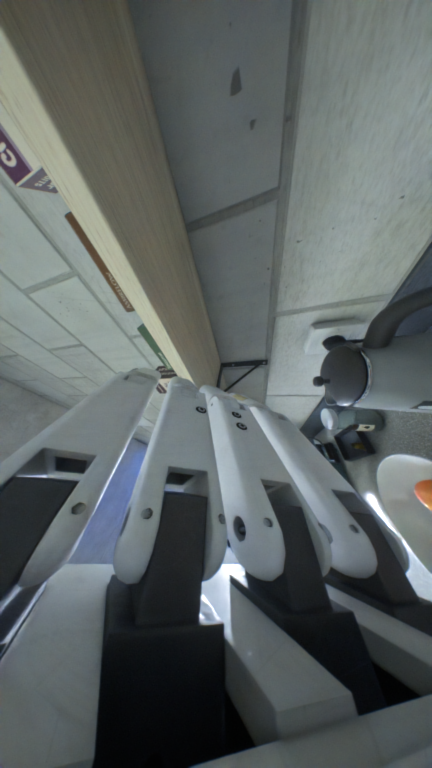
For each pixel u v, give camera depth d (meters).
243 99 0.161
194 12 0.135
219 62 0.149
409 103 0.151
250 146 0.183
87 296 0.386
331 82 0.149
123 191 0.120
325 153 0.179
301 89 0.154
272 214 0.224
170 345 0.193
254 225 0.236
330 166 0.185
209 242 0.261
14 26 0.065
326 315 0.328
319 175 0.191
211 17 0.135
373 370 0.179
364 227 0.220
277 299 0.319
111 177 0.110
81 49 0.092
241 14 0.133
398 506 0.329
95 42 0.102
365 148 0.173
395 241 0.226
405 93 0.147
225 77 0.154
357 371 0.187
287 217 0.224
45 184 0.163
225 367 0.525
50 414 1.191
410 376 0.166
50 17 0.077
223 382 0.537
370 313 0.311
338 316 0.326
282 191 0.207
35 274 0.360
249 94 0.159
